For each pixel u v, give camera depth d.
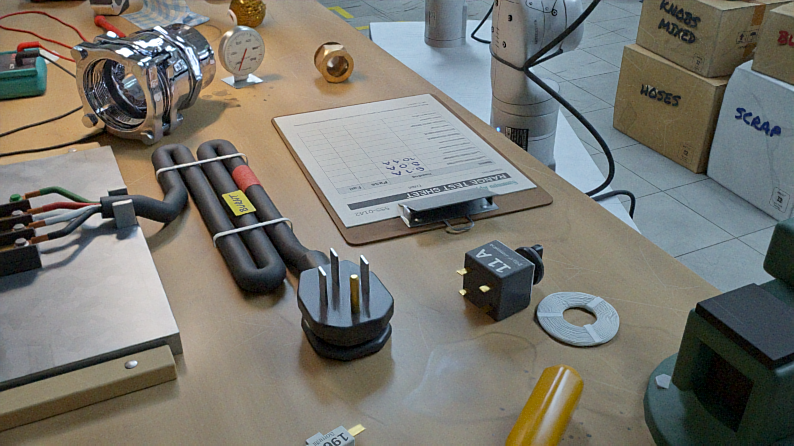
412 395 0.558
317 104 1.012
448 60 1.668
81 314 0.603
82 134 0.932
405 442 0.520
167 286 0.670
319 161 0.862
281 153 0.890
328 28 1.286
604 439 0.523
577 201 0.797
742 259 2.292
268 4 1.406
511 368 0.582
